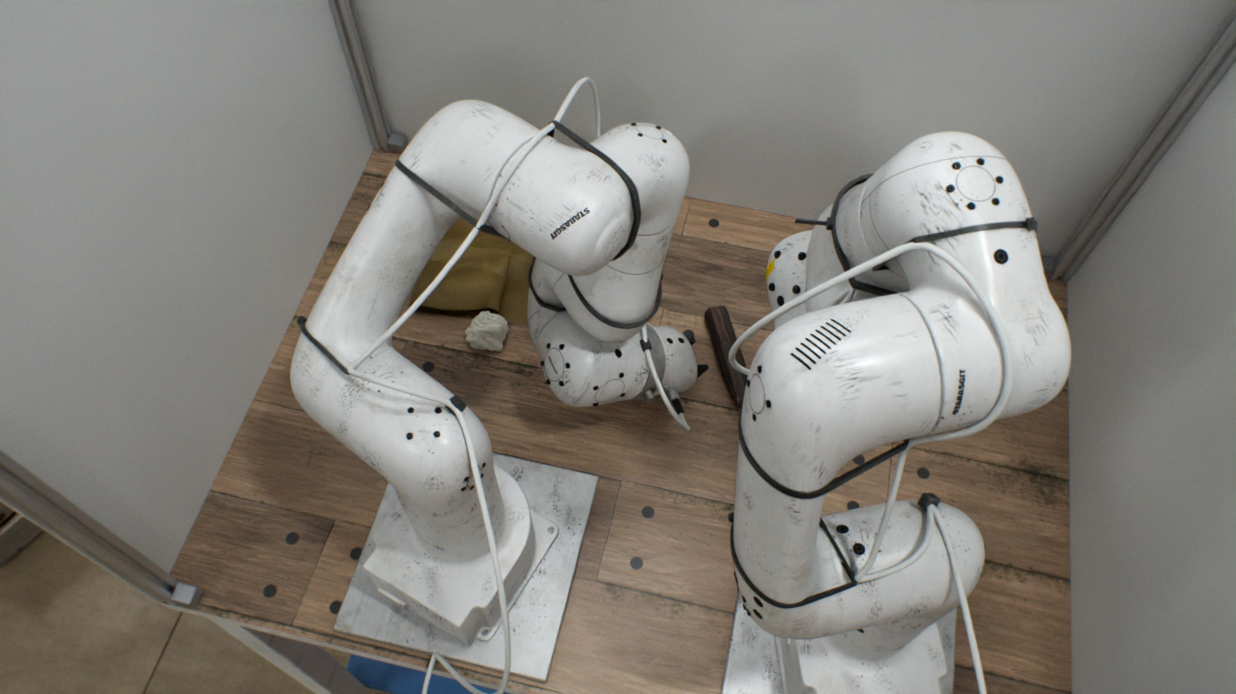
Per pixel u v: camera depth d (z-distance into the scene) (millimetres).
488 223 682
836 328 489
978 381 487
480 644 866
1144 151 905
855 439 491
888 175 530
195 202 818
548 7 946
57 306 676
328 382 686
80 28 642
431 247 723
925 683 784
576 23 955
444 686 1443
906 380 480
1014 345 488
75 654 1679
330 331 691
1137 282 904
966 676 868
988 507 952
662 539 929
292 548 917
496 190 648
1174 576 728
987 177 504
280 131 938
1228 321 727
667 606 896
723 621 889
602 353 853
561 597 889
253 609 887
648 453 975
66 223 667
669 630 884
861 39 893
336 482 953
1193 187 830
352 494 946
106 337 737
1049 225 1047
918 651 797
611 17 939
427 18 995
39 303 657
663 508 945
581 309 798
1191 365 769
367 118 1126
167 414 843
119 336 753
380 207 681
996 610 900
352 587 890
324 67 1002
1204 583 686
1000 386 490
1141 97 878
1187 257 814
